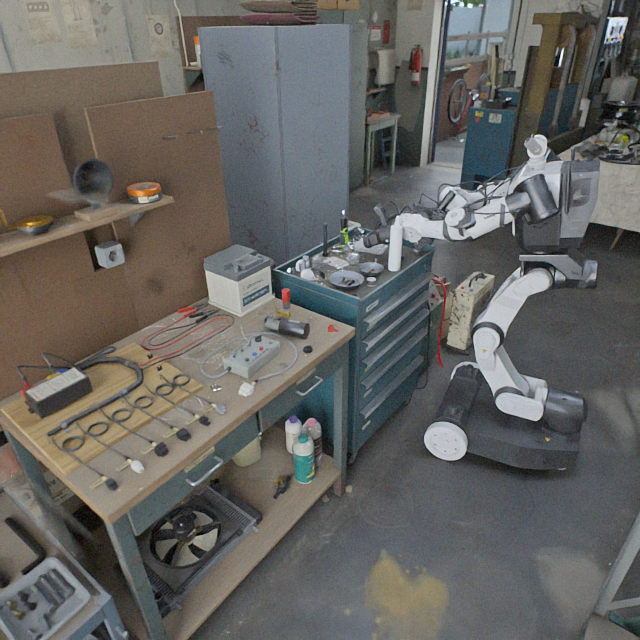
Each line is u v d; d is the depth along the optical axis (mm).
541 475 2306
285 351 1655
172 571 1674
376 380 2115
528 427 2335
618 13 5996
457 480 2288
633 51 7090
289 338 1722
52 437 1294
